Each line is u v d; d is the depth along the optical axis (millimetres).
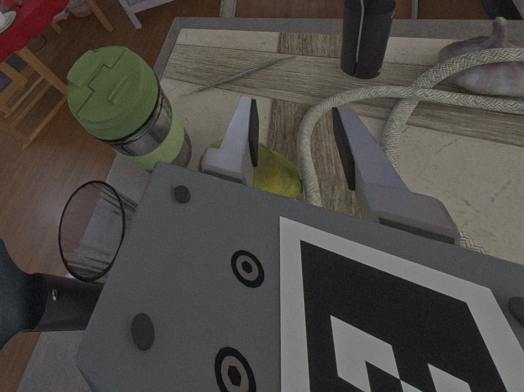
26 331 177
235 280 68
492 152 193
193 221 84
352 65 261
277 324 59
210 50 386
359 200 96
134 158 232
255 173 201
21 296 183
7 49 1296
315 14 1300
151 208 92
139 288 72
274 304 62
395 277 60
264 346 56
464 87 215
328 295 60
